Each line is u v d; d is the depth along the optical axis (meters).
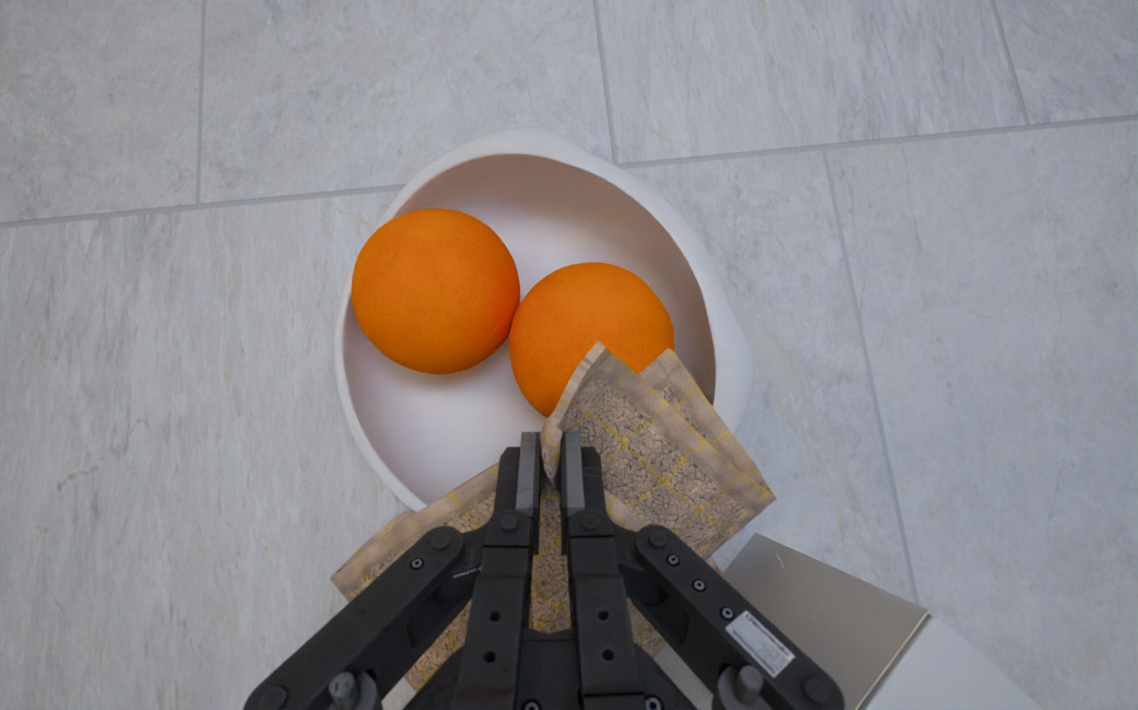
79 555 0.274
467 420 0.271
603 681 0.107
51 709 0.261
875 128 0.315
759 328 0.293
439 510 0.223
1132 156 0.310
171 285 0.300
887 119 0.316
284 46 0.328
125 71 0.326
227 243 0.304
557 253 0.286
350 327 0.251
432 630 0.141
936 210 0.305
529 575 0.155
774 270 0.299
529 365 0.212
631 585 0.146
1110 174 0.308
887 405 0.285
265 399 0.288
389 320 0.211
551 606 0.210
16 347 0.294
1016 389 0.286
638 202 0.225
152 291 0.300
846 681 0.146
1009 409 0.284
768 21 0.328
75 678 0.263
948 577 0.268
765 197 0.307
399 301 0.207
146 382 0.290
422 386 0.273
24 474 0.281
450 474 0.260
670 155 0.312
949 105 0.317
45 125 0.319
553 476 0.177
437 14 0.331
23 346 0.294
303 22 0.331
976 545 0.271
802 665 0.116
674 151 0.313
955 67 0.322
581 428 0.195
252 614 0.268
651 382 0.204
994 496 0.275
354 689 0.112
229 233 0.306
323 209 0.308
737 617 0.125
